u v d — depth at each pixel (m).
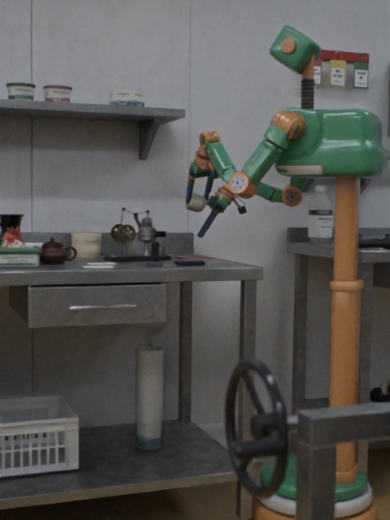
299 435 1.039
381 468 3.200
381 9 3.323
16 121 2.829
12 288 2.529
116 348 3.028
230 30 3.091
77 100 2.901
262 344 3.249
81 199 2.935
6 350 2.880
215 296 3.157
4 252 2.262
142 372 2.661
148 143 2.907
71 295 2.223
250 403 2.486
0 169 2.823
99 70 2.921
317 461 1.016
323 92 3.257
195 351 3.145
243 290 2.461
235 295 3.188
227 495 2.881
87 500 2.814
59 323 2.217
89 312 2.245
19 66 2.818
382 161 2.438
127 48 2.952
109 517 2.666
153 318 2.315
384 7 3.328
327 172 2.390
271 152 2.363
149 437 2.680
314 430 1.011
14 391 2.903
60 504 2.773
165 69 3.010
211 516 2.687
